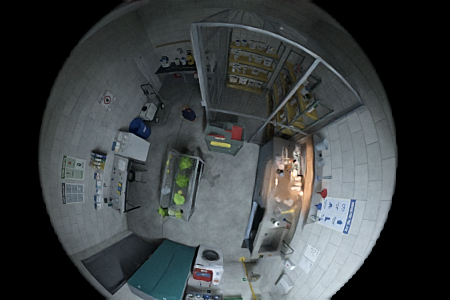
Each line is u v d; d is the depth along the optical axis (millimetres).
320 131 1205
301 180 1554
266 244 1626
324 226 742
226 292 951
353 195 461
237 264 1944
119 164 1783
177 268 1213
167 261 1320
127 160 1804
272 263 1370
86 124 888
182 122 2769
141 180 2466
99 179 1300
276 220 1351
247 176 2513
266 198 1663
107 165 1618
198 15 933
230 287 1101
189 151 2620
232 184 2479
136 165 2541
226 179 2500
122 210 1590
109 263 617
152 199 2379
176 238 2187
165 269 1081
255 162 2576
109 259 716
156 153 2608
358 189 408
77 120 648
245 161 2580
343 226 442
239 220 2310
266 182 1822
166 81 2881
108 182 1647
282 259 1186
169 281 822
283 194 1568
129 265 949
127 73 1456
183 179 1499
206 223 2295
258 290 924
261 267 1620
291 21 594
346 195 569
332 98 838
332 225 617
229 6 668
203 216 2330
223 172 2530
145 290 426
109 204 1490
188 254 1755
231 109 2847
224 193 2439
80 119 713
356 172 484
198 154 2607
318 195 1028
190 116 2543
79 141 786
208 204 2388
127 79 1552
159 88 3001
